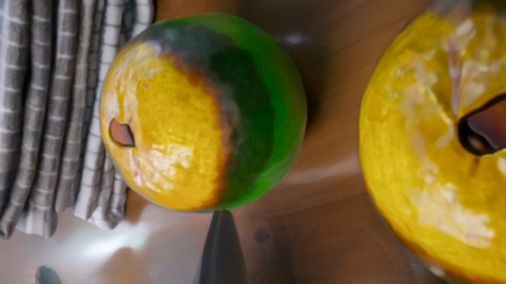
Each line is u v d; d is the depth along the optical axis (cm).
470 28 7.4
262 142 13.4
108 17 21.7
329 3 16.7
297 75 15.4
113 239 28.6
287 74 14.4
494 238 7.0
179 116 12.5
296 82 15.0
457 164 7.2
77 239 31.9
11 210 22.3
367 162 9.3
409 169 8.0
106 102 14.1
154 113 12.7
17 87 19.8
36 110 20.8
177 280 24.5
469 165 7.1
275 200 19.3
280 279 19.5
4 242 41.8
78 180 24.9
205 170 13.0
